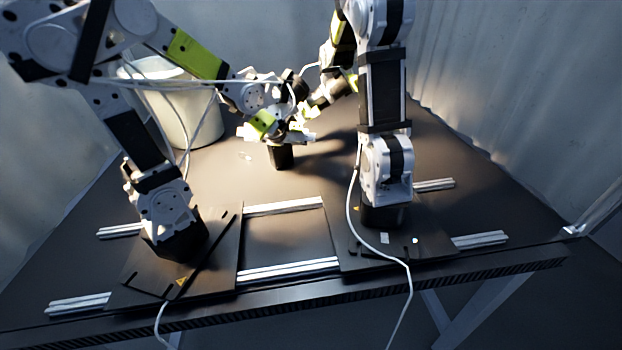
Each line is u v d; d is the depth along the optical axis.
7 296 0.476
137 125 0.322
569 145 0.508
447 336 0.935
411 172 0.424
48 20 0.232
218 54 1.063
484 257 0.468
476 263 0.460
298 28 1.040
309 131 0.898
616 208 0.439
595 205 0.443
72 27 0.245
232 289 0.426
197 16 0.967
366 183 0.460
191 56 0.329
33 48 0.232
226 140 0.892
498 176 0.636
